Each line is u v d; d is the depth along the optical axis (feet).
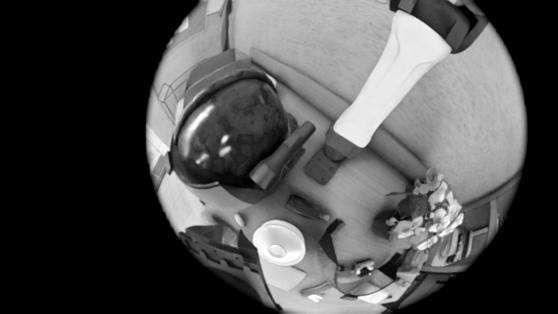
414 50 0.216
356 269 0.401
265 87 0.486
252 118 0.374
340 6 0.516
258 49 1.355
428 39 0.166
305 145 1.045
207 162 0.209
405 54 0.240
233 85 0.325
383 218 0.701
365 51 0.733
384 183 1.074
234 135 0.303
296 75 1.202
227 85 0.304
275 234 0.390
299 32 0.861
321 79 1.148
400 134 1.017
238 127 0.317
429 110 0.713
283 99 1.282
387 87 0.345
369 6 0.432
